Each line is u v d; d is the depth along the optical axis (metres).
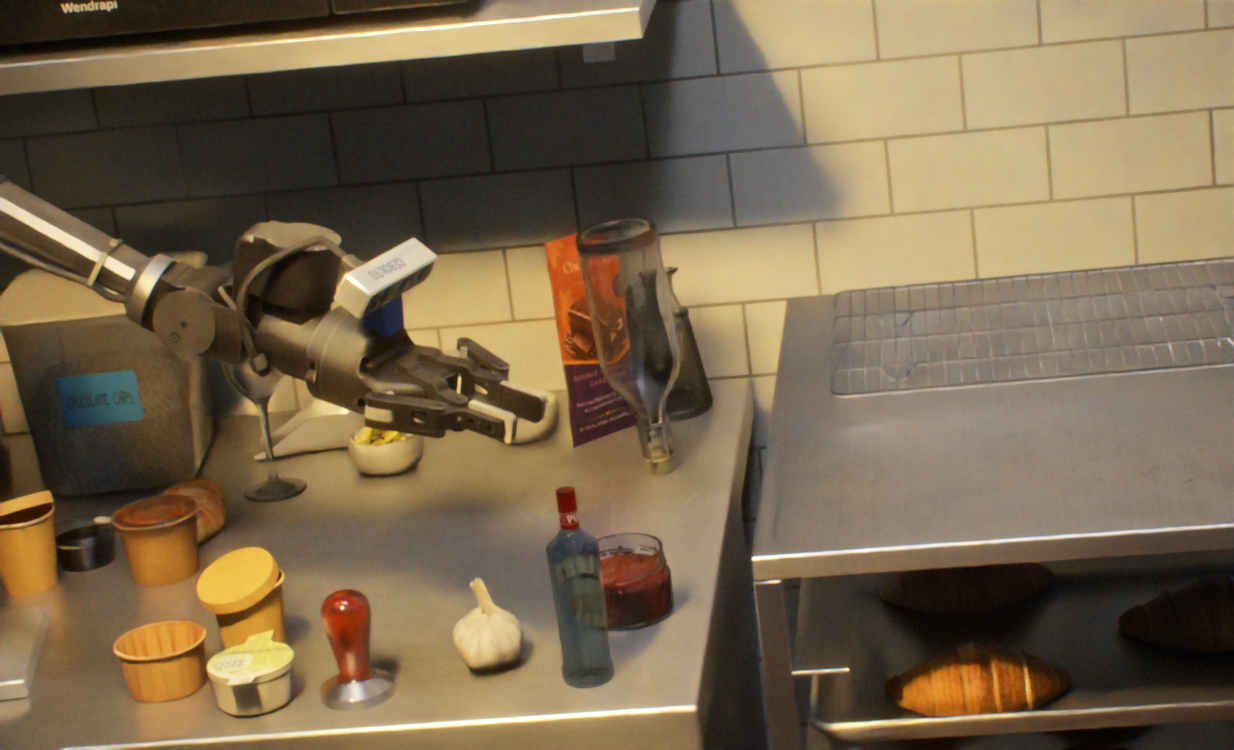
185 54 2.453
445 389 2.208
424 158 2.902
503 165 2.898
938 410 2.530
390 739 2.280
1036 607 2.578
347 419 2.845
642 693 2.281
